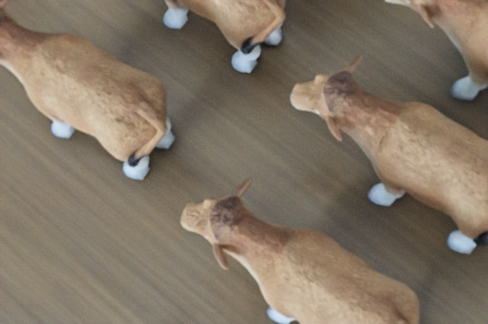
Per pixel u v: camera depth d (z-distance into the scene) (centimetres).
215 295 38.7
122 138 35.8
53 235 39.9
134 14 42.5
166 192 40.1
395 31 41.4
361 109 35.2
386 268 38.5
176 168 40.3
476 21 36.0
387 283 33.3
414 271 38.4
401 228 38.9
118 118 35.6
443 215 39.0
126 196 40.1
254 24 37.1
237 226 34.0
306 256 33.6
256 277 34.7
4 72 42.2
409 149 34.6
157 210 39.9
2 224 40.2
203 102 41.1
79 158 40.8
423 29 41.4
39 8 43.0
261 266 34.2
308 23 41.8
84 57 36.3
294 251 33.6
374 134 35.2
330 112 35.4
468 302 37.9
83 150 40.9
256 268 34.3
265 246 34.0
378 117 35.1
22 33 37.1
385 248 38.7
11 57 37.2
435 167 34.2
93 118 36.0
